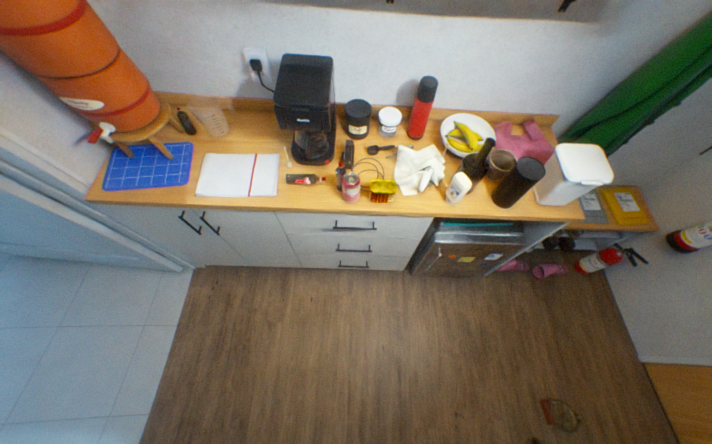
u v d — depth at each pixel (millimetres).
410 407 1574
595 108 1173
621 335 1819
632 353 1776
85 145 1041
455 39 979
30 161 874
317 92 880
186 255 1609
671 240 1503
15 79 857
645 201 1753
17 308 1684
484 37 973
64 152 975
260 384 1578
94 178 1075
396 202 1088
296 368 1624
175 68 1091
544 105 1227
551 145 1267
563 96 1187
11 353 1590
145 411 1500
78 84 795
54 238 1433
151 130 979
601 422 1607
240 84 1147
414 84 1139
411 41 986
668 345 1624
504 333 1778
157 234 1338
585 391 1666
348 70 1087
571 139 1321
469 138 1143
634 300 1799
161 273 1810
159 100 1040
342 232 1296
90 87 809
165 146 1133
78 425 1469
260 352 1648
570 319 1841
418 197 1104
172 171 1084
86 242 1440
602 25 949
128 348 1619
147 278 1791
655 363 1723
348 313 1774
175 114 1212
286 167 1128
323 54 1030
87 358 1591
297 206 1055
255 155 1139
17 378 1544
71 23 715
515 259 2001
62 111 970
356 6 891
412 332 1748
